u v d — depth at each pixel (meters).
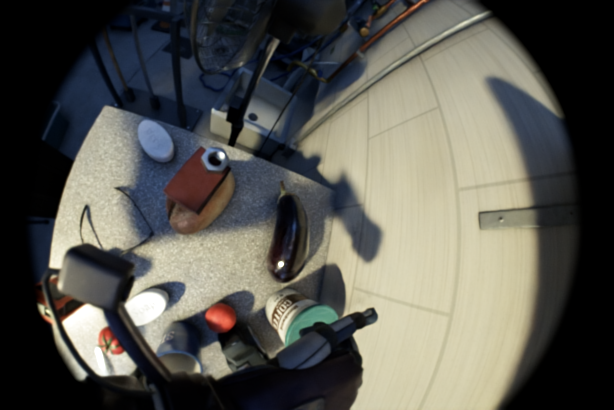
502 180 0.150
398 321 0.236
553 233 0.082
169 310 0.232
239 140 1.153
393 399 0.178
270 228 0.359
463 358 0.132
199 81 1.011
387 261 0.293
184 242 0.262
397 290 0.258
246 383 0.055
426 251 0.235
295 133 0.987
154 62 0.781
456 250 0.194
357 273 0.345
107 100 0.617
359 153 0.438
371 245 0.335
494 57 0.133
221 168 0.177
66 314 0.082
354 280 0.346
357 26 0.473
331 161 0.551
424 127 0.277
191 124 0.973
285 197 0.337
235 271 0.310
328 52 0.967
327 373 0.067
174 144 0.257
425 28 0.272
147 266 0.221
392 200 0.317
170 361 0.187
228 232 0.309
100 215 0.178
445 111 0.238
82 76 0.428
